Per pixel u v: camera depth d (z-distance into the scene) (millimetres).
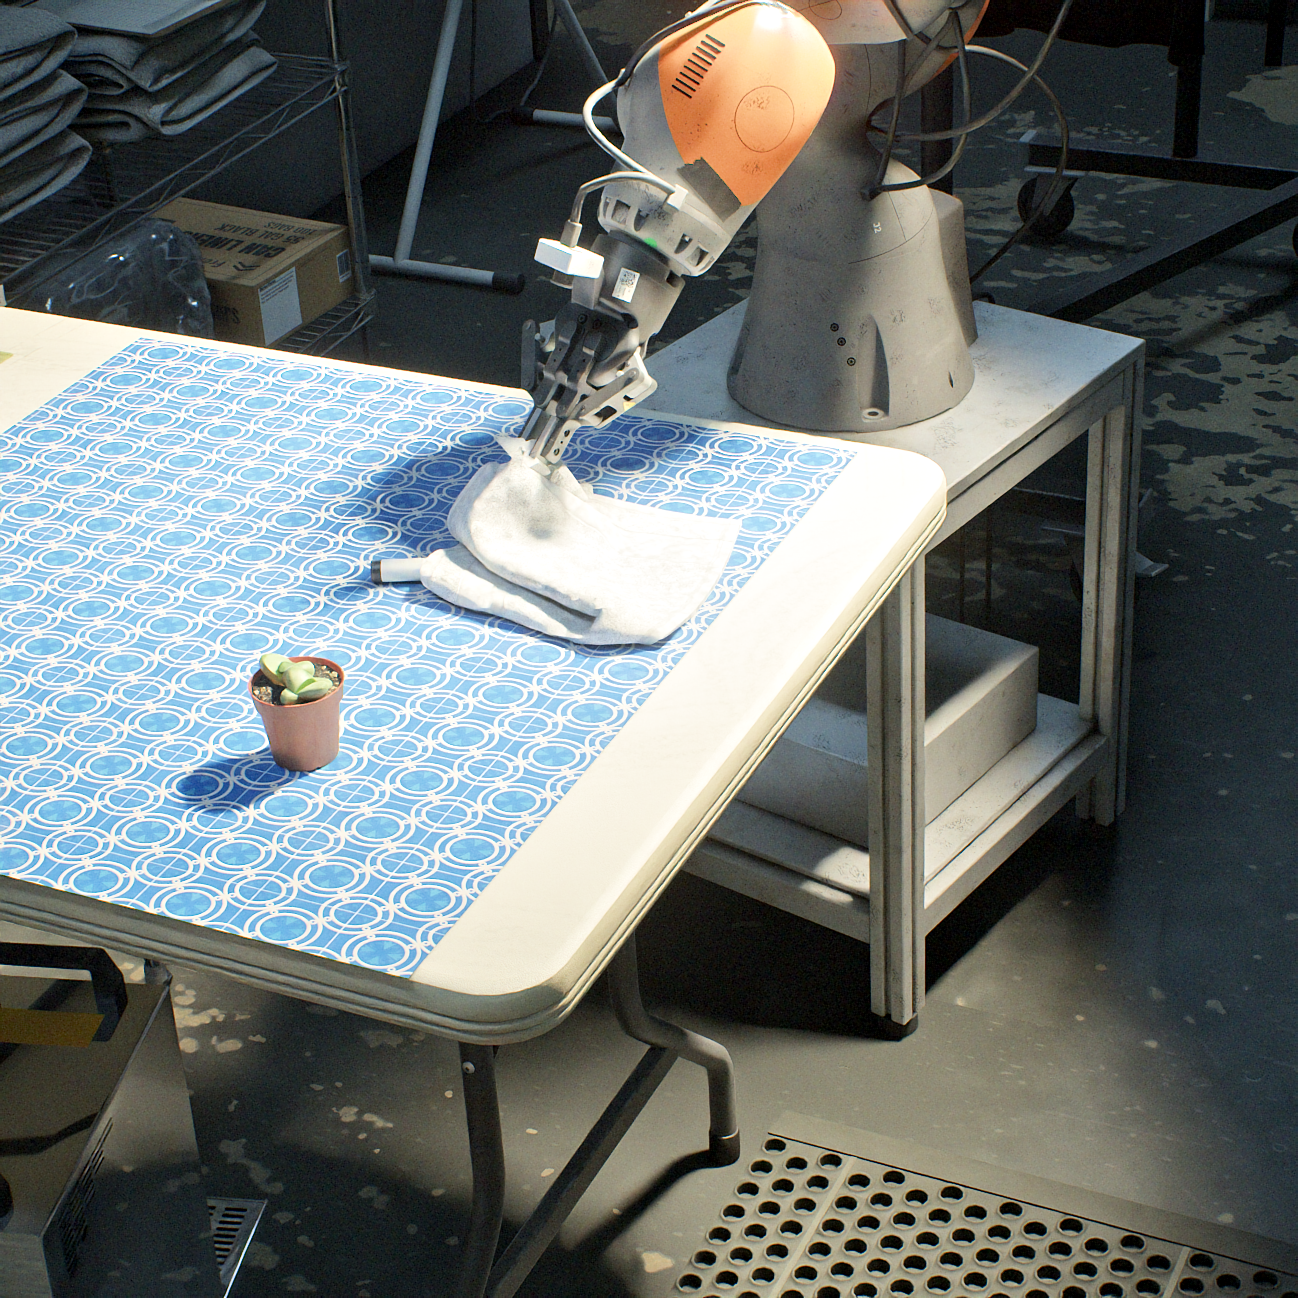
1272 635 3346
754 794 2808
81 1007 2232
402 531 2124
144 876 1740
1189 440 3809
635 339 2020
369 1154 2610
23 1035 2204
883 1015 2714
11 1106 2129
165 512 2173
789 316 2563
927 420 2586
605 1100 2659
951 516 2491
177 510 2175
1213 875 2926
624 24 5527
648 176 1973
